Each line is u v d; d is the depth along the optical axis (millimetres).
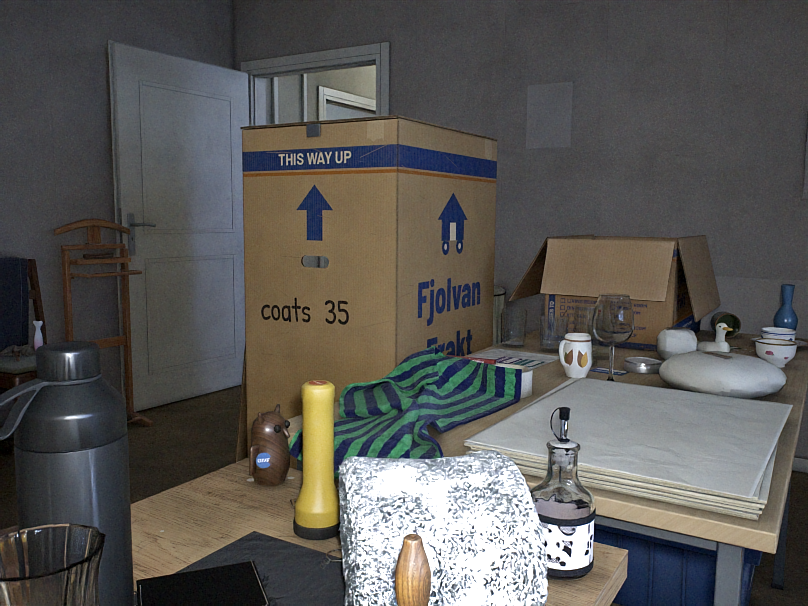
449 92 3885
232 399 4330
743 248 3211
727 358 1415
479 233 2185
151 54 3927
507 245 3797
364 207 1822
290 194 1943
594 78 3478
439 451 1002
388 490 626
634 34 3362
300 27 4358
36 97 3549
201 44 4423
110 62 3754
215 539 855
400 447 1030
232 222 4510
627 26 3375
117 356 4058
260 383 2068
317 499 856
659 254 1835
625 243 1888
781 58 3063
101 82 3851
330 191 1872
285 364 2012
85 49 3758
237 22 4612
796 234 3098
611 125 3458
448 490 633
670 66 3295
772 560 2342
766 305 3185
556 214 3642
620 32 3394
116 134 3805
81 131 3771
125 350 3805
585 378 1428
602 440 1029
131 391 3831
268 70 4501
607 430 1078
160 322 4106
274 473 1015
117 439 617
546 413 1169
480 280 2216
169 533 870
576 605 716
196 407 4142
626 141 3429
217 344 4480
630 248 1877
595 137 3503
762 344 1690
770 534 794
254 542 846
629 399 1265
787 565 2309
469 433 1151
